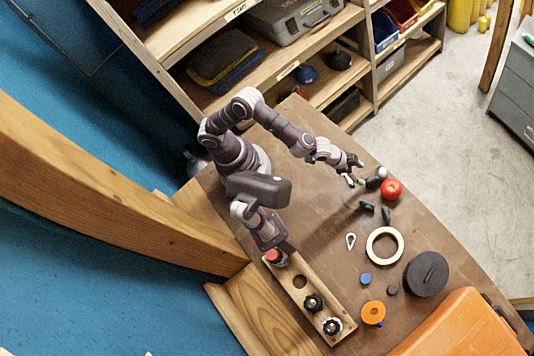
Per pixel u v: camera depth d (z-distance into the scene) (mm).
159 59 797
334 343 634
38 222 365
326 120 958
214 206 972
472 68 1718
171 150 1783
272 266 782
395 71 1796
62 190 319
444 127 1649
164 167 1388
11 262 259
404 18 1474
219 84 1118
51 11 809
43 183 292
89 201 360
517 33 923
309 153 602
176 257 595
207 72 1093
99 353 292
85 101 955
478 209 1365
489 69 1417
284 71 1133
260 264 835
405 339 580
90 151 737
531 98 1037
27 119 278
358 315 677
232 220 927
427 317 593
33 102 563
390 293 654
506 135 1434
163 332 461
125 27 659
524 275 1066
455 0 1614
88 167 372
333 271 754
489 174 1407
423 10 1403
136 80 1321
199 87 1228
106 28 1037
